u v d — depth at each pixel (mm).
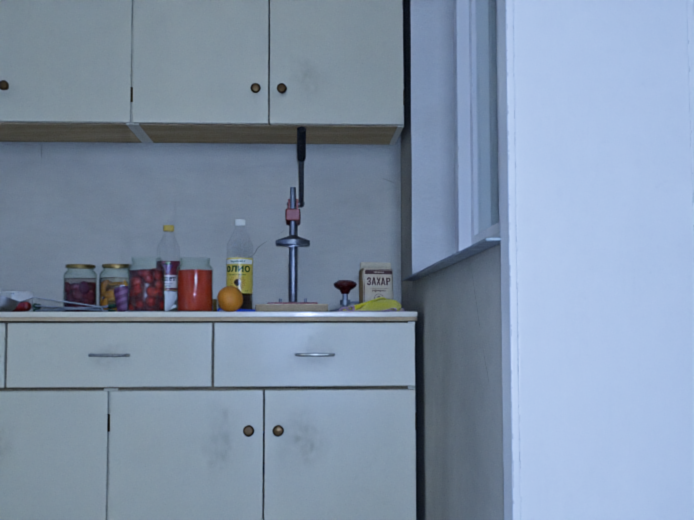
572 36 1369
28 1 2646
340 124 2670
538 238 1346
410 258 2689
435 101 2680
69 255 2898
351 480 2356
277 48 2669
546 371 1332
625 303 1345
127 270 2903
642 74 1370
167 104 2644
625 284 1347
